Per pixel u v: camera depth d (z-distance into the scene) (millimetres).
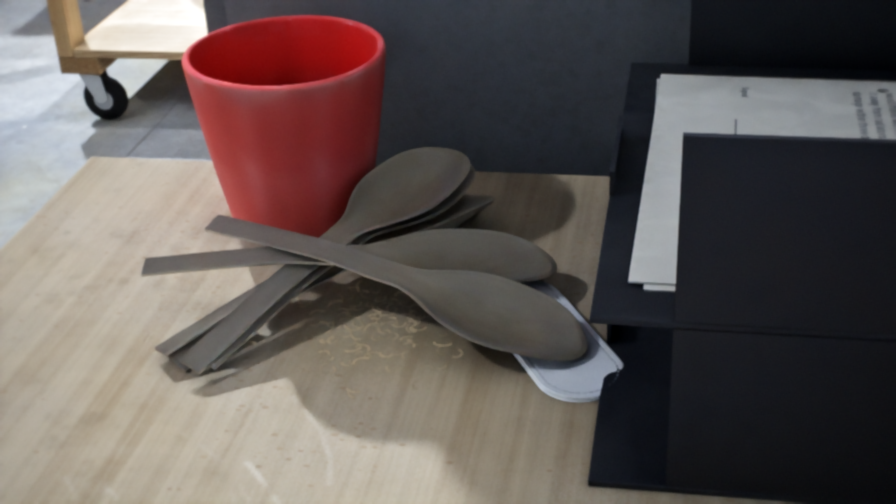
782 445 470
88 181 758
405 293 629
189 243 684
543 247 663
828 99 615
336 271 628
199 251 676
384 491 498
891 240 421
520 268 619
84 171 771
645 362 562
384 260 598
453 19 739
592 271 640
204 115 647
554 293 612
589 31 727
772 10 645
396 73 762
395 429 533
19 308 633
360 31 691
